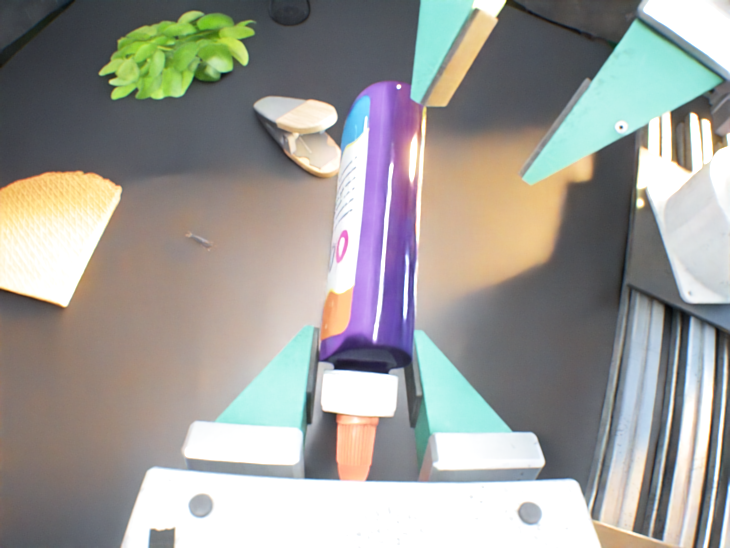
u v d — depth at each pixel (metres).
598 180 0.469
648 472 0.342
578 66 0.552
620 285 0.416
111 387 0.323
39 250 0.350
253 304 0.366
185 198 0.400
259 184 0.415
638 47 0.098
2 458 0.287
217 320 0.357
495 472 0.119
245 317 0.361
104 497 0.290
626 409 0.332
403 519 0.102
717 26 0.084
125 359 0.334
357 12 0.542
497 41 0.550
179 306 0.357
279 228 0.398
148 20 0.500
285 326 0.361
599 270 0.420
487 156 0.462
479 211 0.431
